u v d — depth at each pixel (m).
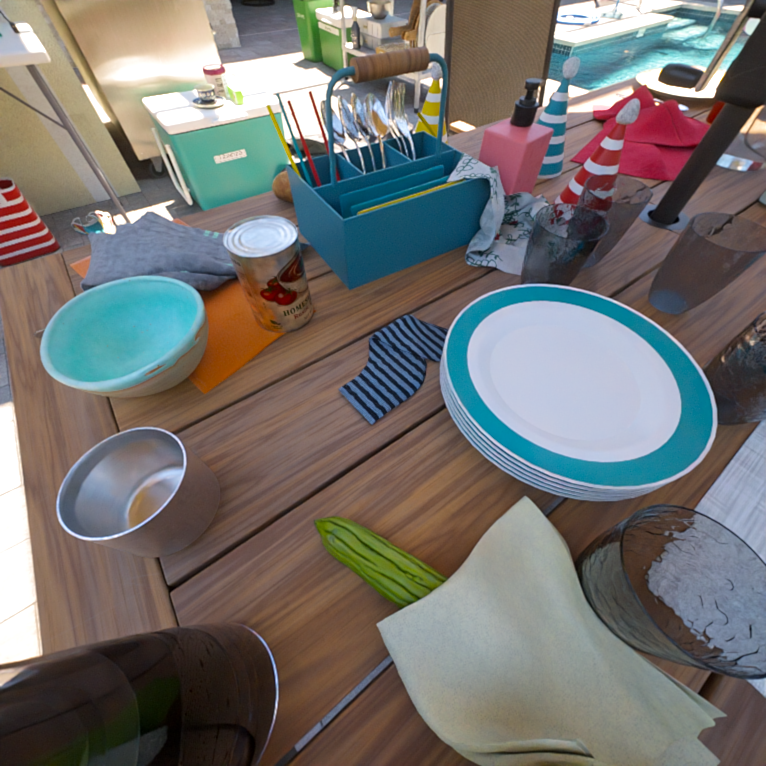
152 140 2.086
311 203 0.483
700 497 0.330
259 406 0.386
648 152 0.722
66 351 0.364
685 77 0.517
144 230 0.521
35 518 0.316
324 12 3.430
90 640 0.265
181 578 0.291
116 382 0.320
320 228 0.495
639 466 0.295
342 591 0.283
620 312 0.405
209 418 0.377
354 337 0.449
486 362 0.377
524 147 0.506
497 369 0.376
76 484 0.262
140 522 0.304
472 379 0.351
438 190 0.463
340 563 0.294
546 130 0.527
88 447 0.356
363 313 0.475
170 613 0.274
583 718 0.238
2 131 1.713
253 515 0.318
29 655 0.844
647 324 0.392
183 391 0.397
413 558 0.271
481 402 0.333
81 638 0.265
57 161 1.880
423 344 0.433
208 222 0.606
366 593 0.282
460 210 0.510
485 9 1.076
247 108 1.770
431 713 0.222
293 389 0.400
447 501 0.325
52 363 0.335
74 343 0.374
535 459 0.296
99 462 0.276
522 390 0.359
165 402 0.388
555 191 0.678
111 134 2.664
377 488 0.332
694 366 0.356
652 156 0.709
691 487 0.336
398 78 3.565
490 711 0.232
